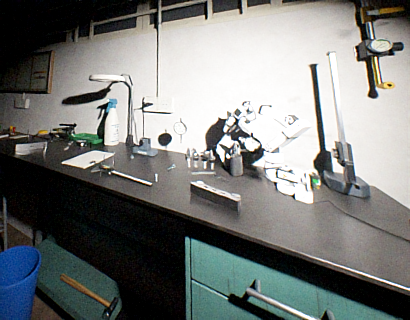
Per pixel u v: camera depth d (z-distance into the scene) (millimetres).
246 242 457
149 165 837
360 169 733
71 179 759
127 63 1344
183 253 997
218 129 997
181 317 961
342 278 375
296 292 402
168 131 1129
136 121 1244
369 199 601
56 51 1759
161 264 1044
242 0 1039
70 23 1794
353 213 517
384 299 346
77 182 742
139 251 1034
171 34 1207
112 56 1420
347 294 367
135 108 1261
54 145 1117
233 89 989
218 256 479
